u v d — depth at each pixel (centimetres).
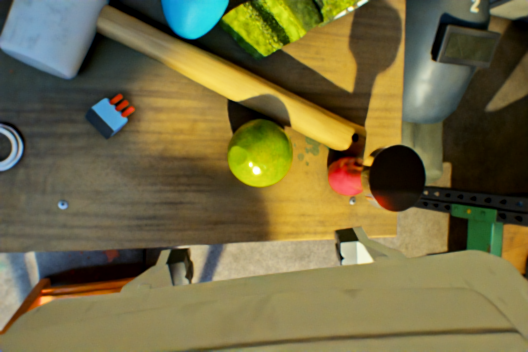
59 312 15.5
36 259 113.6
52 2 27.5
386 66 43.3
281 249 137.6
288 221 40.7
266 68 39.0
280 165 34.2
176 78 36.4
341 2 34.4
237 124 38.4
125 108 35.1
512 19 165.2
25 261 112.7
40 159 33.2
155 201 36.4
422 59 71.8
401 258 17.6
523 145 171.1
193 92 36.9
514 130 168.9
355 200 42.9
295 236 41.0
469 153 161.4
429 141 92.6
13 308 112.2
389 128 43.9
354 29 41.9
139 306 15.4
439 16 68.4
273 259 136.9
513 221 101.2
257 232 39.6
